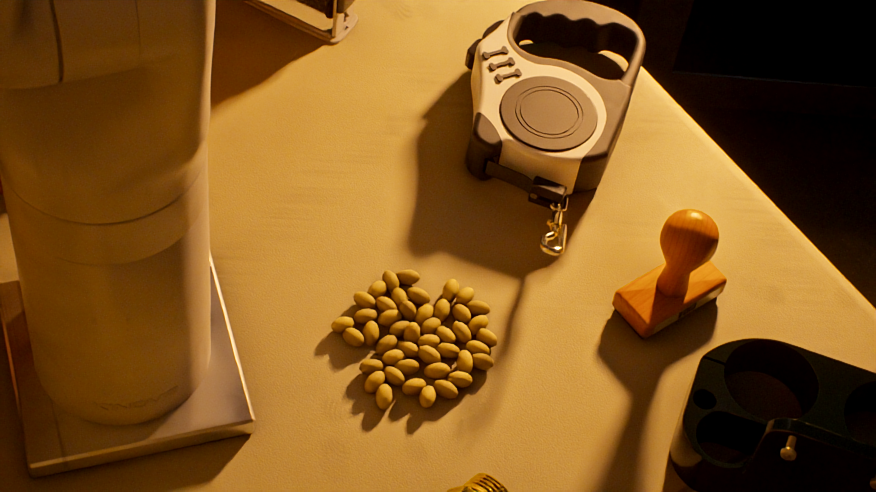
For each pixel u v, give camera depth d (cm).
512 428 88.9
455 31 105.9
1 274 91.5
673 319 93.0
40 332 80.6
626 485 87.5
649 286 93.2
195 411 86.0
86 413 84.4
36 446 83.9
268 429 87.4
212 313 89.7
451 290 92.9
